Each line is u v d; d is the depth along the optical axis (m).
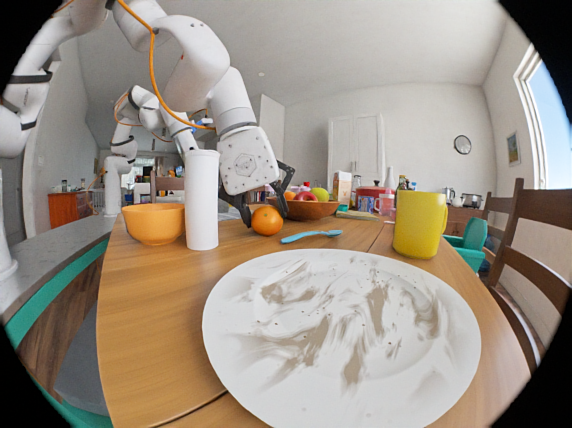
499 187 1.024
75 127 1.315
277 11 0.972
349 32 1.155
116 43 0.770
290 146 3.353
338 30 1.161
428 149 1.776
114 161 0.568
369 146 1.990
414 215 0.190
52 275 0.105
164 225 0.201
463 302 0.067
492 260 0.362
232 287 0.116
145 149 6.206
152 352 0.054
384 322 0.083
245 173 0.274
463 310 0.061
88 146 2.890
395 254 0.214
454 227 1.380
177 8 0.701
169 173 2.536
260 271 0.148
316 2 0.814
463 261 0.155
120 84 1.599
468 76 0.937
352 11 0.841
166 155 7.460
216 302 0.095
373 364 0.053
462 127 1.352
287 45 1.521
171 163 7.752
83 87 1.104
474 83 0.969
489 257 0.398
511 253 0.154
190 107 0.231
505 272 0.708
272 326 0.086
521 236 0.538
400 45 1.096
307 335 0.080
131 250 0.175
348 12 0.868
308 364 0.058
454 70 1.013
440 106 1.514
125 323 0.065
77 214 1.128
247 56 1.731
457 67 0.929
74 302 0.535
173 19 0.106
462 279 0.114
